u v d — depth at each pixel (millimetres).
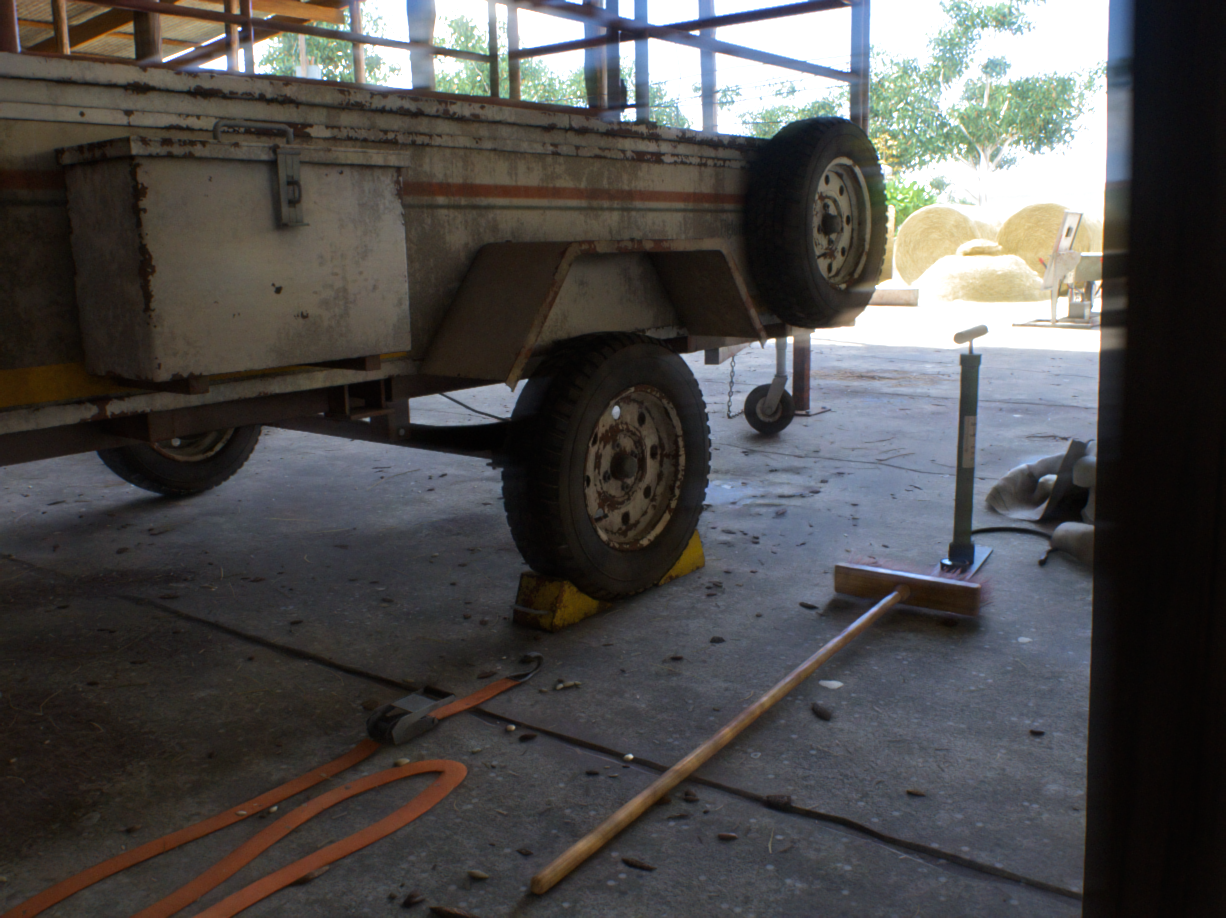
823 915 1232
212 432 3500
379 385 1953
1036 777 1534
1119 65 893
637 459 2378
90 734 1728
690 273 2513
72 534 2980
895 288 11917
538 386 2147
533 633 2155
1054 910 1227
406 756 1643
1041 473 3170
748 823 1434
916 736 1672
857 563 2341
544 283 1946
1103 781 1000
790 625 2169
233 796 1529
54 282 1473
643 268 2527
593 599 2244
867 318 9996
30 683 1939
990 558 2585
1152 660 938
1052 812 1438
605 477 2283
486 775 1580
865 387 5566
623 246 2090
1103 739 994
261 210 1476
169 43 13409
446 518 3076
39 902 1273
